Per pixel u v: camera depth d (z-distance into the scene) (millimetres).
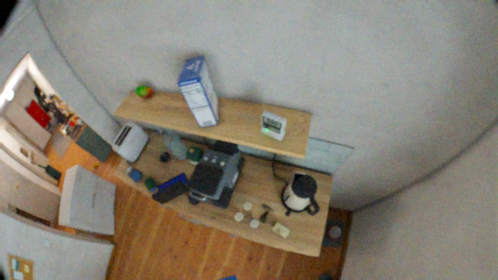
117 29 404
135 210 1717
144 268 1345
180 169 1007
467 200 290
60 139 2705
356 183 958
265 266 1388
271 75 495
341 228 1507
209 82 511
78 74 750
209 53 475
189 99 456
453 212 357
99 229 1305
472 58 129
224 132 562
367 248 1007
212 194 648
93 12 302
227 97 648
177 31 412
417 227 577
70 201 1000
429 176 595
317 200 858
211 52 470
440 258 326
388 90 379
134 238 1529
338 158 770
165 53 504
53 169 1824
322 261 1360
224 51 457
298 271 1335
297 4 280
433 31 170
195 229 1606
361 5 225
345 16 265
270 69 476
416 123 417
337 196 1264
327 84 455
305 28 329
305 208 785
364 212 1280
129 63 582
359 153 689
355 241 1246
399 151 569
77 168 1221
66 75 656
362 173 830
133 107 696
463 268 170
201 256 1455
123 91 819
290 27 339
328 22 294
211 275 1350
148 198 1800
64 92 691
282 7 296
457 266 207
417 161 566
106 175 2000
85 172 1348
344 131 605
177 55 505
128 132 966
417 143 485
